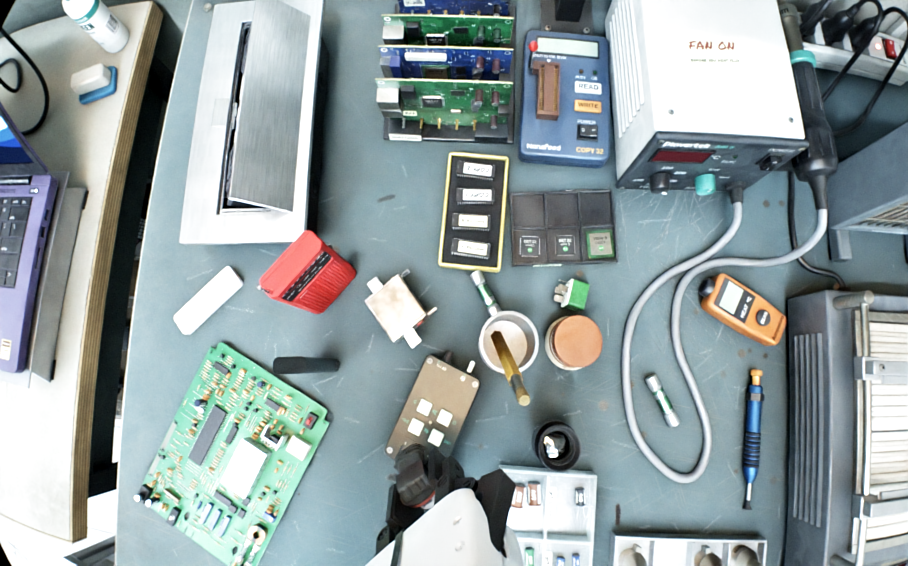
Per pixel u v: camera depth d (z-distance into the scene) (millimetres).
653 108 392
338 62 535
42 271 474
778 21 403
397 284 462
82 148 545
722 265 487
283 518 454
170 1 602
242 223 430
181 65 539
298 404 467
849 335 406
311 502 456
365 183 510
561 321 445
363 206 506
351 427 468
